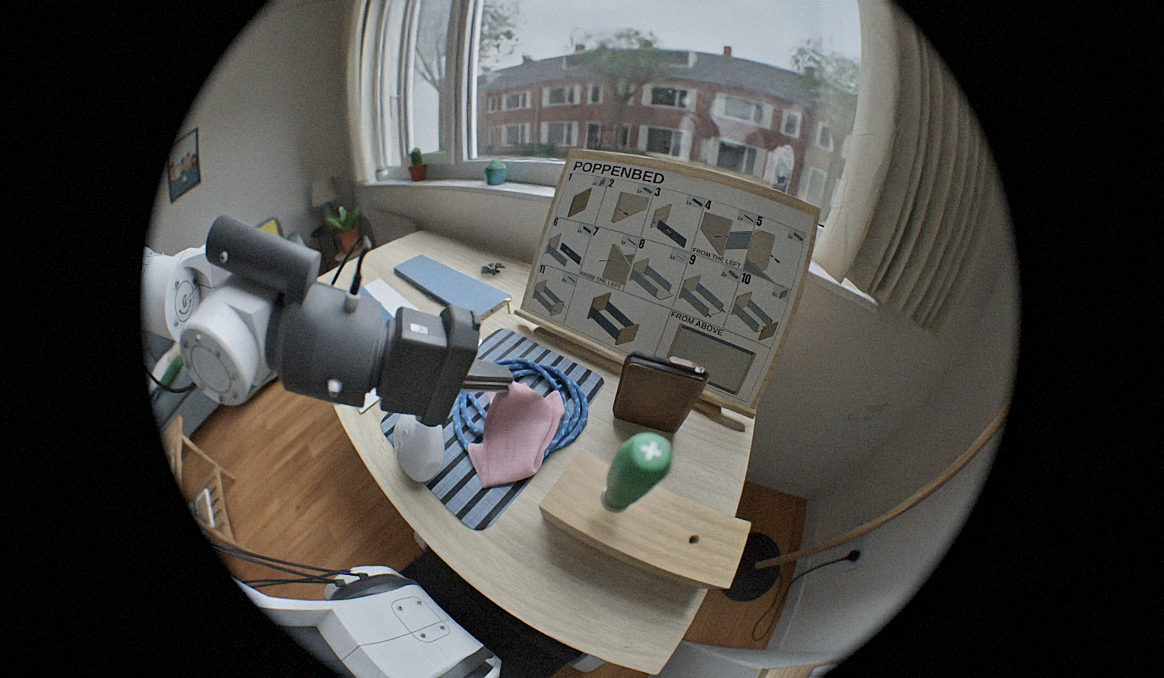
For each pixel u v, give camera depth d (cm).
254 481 35.8
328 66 78.6
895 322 30.7
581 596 15.7
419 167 93.7
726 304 34.4
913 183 15.5
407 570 34.9
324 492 52.6
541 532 21.5
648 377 27.8
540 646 24.5
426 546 43.4
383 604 8.8
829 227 32.4
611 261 41.8
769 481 69.6
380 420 29.5
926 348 25.2
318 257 11.9
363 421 28.6
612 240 41.5
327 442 70.0
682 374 26.4
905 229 21.3
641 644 10.5
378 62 85.2
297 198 115.1
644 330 39.8
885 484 28.8
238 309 6.5
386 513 56.6
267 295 9.1
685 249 36.7
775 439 62.6
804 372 49.9
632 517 18.2
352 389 13.0
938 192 12.0
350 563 35.7
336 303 13.0
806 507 59.6
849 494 42.1
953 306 14.6
